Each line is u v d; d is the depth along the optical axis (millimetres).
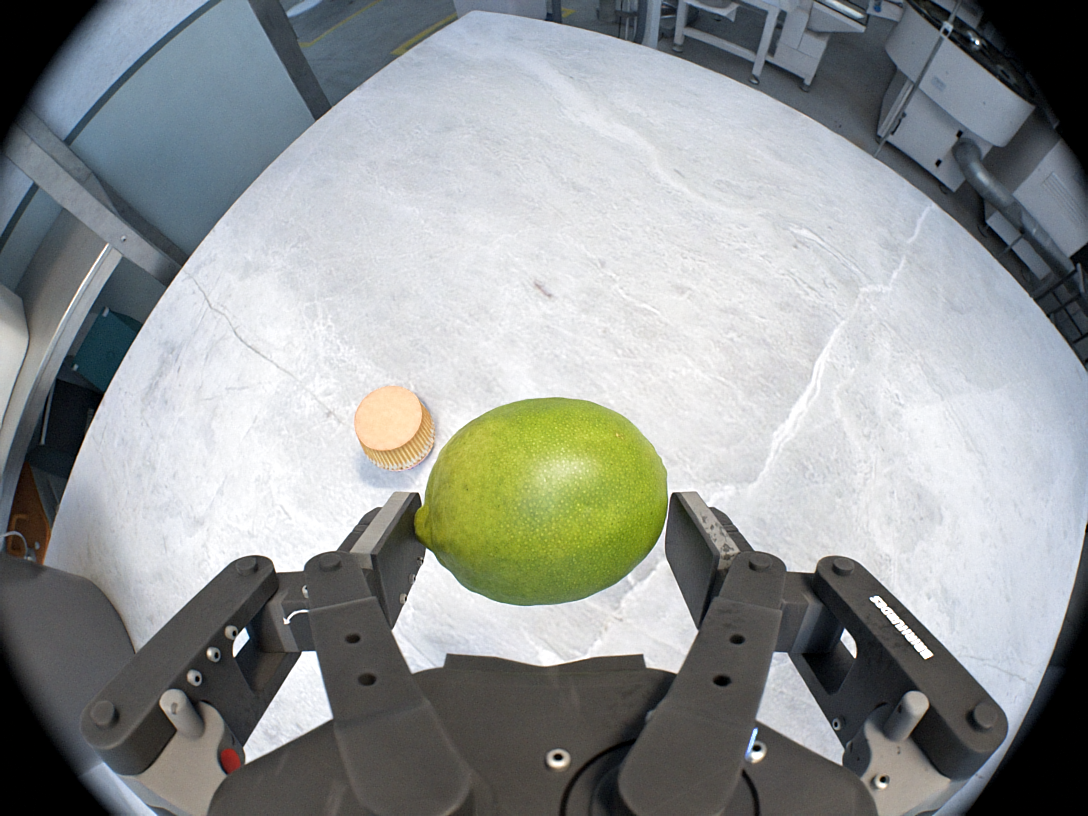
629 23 1776
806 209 405
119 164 537
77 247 383
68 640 215
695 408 355
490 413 117
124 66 401
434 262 417
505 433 104
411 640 319
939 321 355
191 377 412
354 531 105
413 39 1920
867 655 52
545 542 93
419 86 517
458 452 108
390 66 548
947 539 292
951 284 366
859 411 339
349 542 99
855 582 67
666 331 376
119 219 361
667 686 53
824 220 400
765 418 347
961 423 321
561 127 462
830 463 330
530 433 103
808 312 371
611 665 59
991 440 310
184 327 435
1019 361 328
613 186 428
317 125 518
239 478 371
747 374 359
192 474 377
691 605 98
